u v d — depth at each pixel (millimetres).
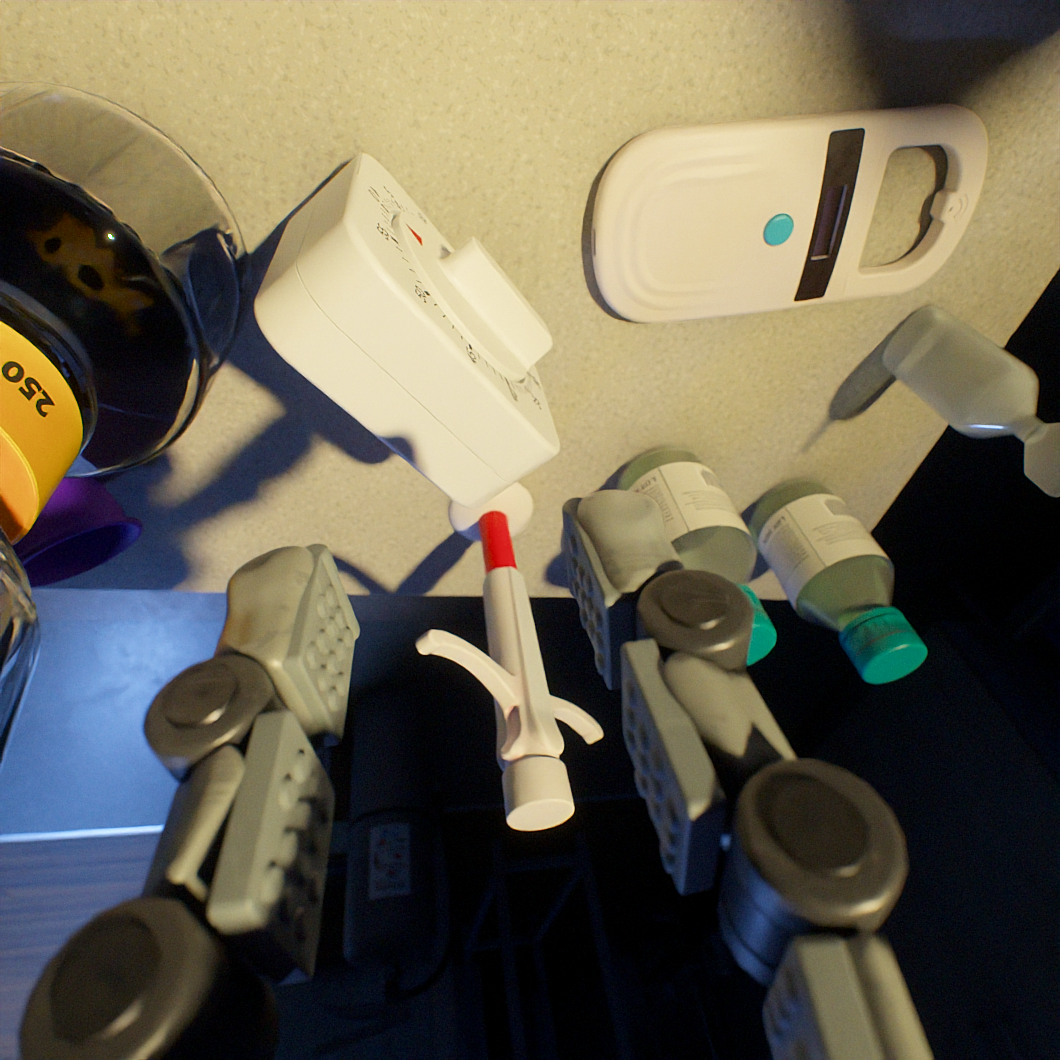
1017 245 237
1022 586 1918
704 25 174
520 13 166
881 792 1883
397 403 149
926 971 1697
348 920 1348
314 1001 1776
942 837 1674
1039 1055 1395
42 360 118
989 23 184
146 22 154
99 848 2060
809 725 2295
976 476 1538
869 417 283
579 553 85
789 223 203
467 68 172
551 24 168
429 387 147
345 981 1826
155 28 155
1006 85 197
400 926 1311
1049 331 1273
